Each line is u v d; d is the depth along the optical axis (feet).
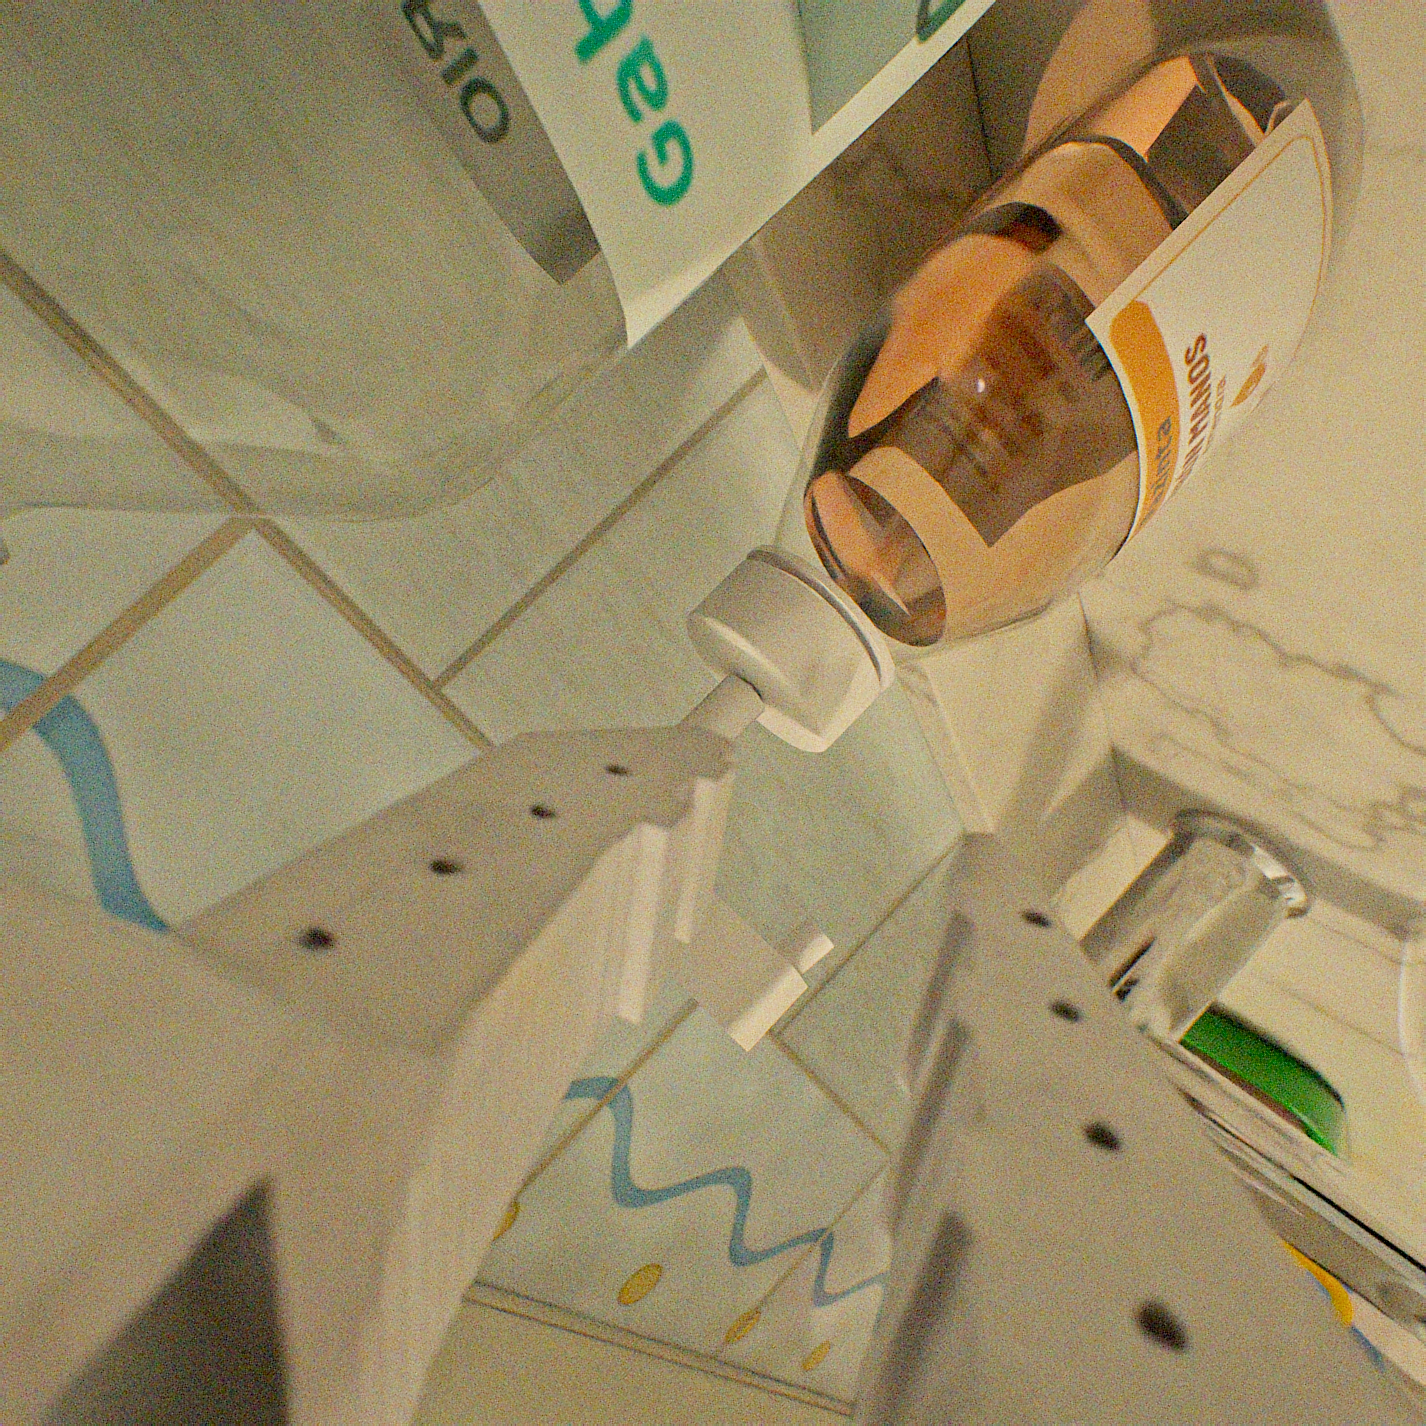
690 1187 1.163
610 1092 0.989
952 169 0.653
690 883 0.269
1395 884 0.950
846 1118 1.319
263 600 0.577
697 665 0.797
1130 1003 1.038
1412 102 0.500
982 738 0.987
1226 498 0.739
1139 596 0.908
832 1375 1.742
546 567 0.675
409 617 0.634
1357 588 0.712
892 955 1.195
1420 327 0.557
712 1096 1.102
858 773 0.990
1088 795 1.178
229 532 0.550
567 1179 1.013
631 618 0.736
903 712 0.987
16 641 0.514
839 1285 1.571
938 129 0.633
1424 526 0.639
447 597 0.643
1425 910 0.961
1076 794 1.159
